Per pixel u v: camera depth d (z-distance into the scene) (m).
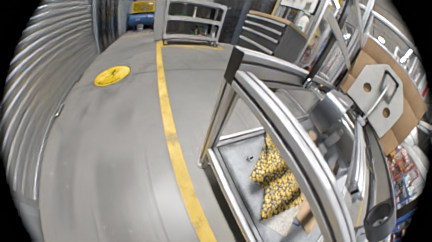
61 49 0.332
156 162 0.579
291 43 0.859
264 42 0.981
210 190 0.563
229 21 2.071
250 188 0.404
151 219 0.397
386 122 0.197
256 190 0.403
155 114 0.772
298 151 0.136
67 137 0.426
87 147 0.470
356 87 0.358
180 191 0.522
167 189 0.511
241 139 0.533
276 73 0.270
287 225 0.321
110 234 0.266
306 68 0.441
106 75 0.919
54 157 0.297
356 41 0.246
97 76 0.879
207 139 0.454
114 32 1.597
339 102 0.116
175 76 1.126
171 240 0.360
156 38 1.836
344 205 0.083
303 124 0.781
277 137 0.167
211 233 0.424
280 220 0.334
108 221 0.304
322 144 0.704
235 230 0.451
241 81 0.218
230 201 0.357
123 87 0.862
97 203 0.330
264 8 1.911
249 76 0.227
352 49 0.296
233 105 0.310
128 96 0.812
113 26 1.415
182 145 0.684
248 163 0.471
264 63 0.230
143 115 0.740
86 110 0.608
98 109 0.653
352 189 0.081
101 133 0.561
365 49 0.217
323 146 0.692
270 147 0.527
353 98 0.393
